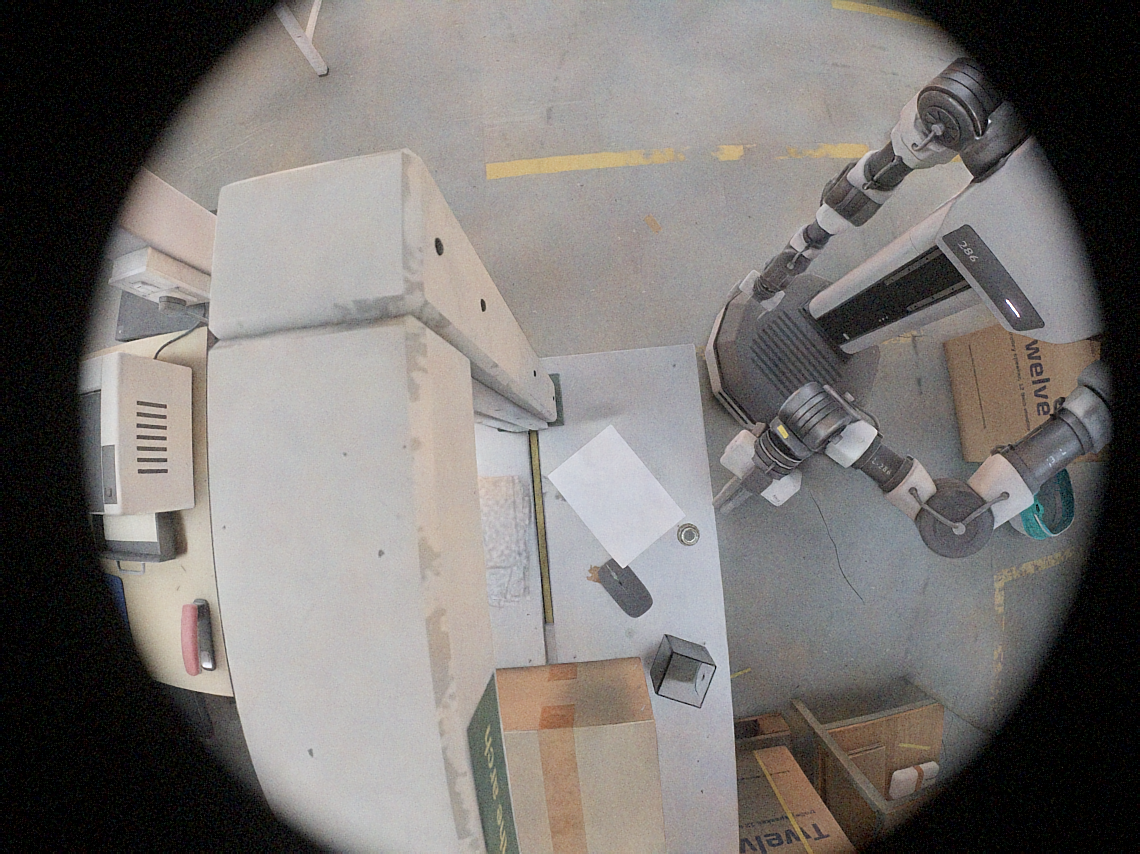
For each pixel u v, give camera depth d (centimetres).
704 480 79.7
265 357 16.2
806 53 171.4
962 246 57.2
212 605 77.1
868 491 154.8
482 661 19.6
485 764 17.6
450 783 14.9
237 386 16.1
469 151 166.2
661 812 55.7
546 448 80.2
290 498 15.7
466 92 168.7
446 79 169.4
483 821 16.0
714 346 141.3
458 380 20.6
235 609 15.3
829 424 55.9
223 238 16.7
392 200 16.8
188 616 72.4
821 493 154.7
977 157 46.4
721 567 152.3
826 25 173.2
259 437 15.9
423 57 170.5
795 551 152.8
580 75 169.5
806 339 133.8
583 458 80.0
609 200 164.3
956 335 160.2
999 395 136.0
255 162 166.3
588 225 163.4
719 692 76.3
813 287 135.4
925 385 158.4
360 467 15.8
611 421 80.7
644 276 161.7
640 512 79.1
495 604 76.6
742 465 65.3
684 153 166.3
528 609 77.6
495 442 80.3
